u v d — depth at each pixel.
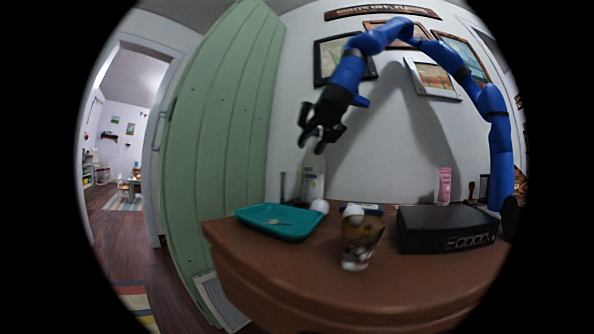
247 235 0.168
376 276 0.081
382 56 0.399
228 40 0.361
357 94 0.277
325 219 0.264
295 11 0.740
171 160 0.261
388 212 0.280
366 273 0.090
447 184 0.216
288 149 0.594
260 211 0.266
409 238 0.103
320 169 0.402
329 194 0.485
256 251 0.131
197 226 0.319
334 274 0.096
